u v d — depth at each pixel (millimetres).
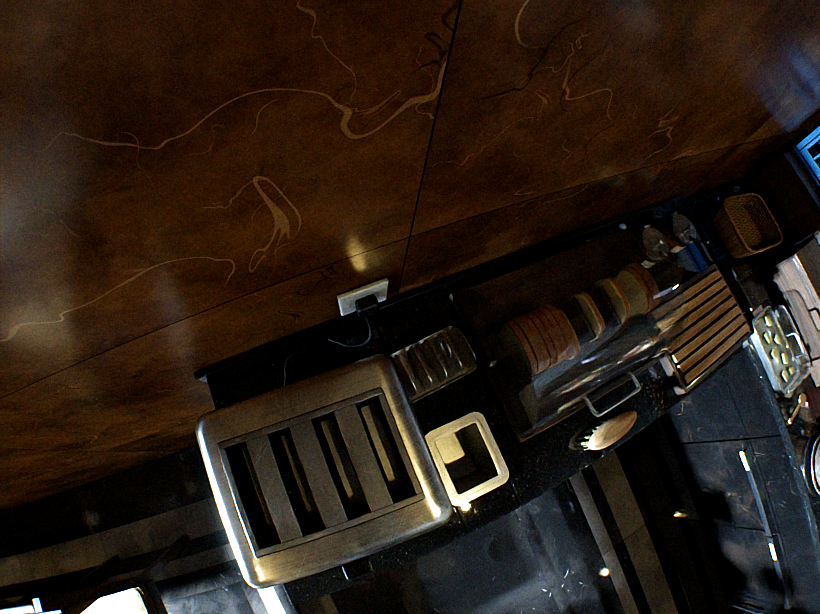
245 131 240
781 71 418
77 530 1260
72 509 1287
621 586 1419
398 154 338
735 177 1005
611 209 770
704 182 892
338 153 304
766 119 607
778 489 826
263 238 370
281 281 472
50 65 128
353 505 505
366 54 223
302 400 491
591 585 1417
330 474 463
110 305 341
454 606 1357
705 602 1203
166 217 277
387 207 418
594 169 538
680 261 882
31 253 225
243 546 421
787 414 773
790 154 853
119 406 619
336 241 440
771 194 940
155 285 352
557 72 303
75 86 147
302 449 469
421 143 336
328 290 561
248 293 461
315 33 193
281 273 453
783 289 862
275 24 177
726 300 819
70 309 310
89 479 1205
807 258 795
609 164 541
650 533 1511
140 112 185
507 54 265
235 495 440
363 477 466
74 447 732
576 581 1422
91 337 373
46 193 192
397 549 616
